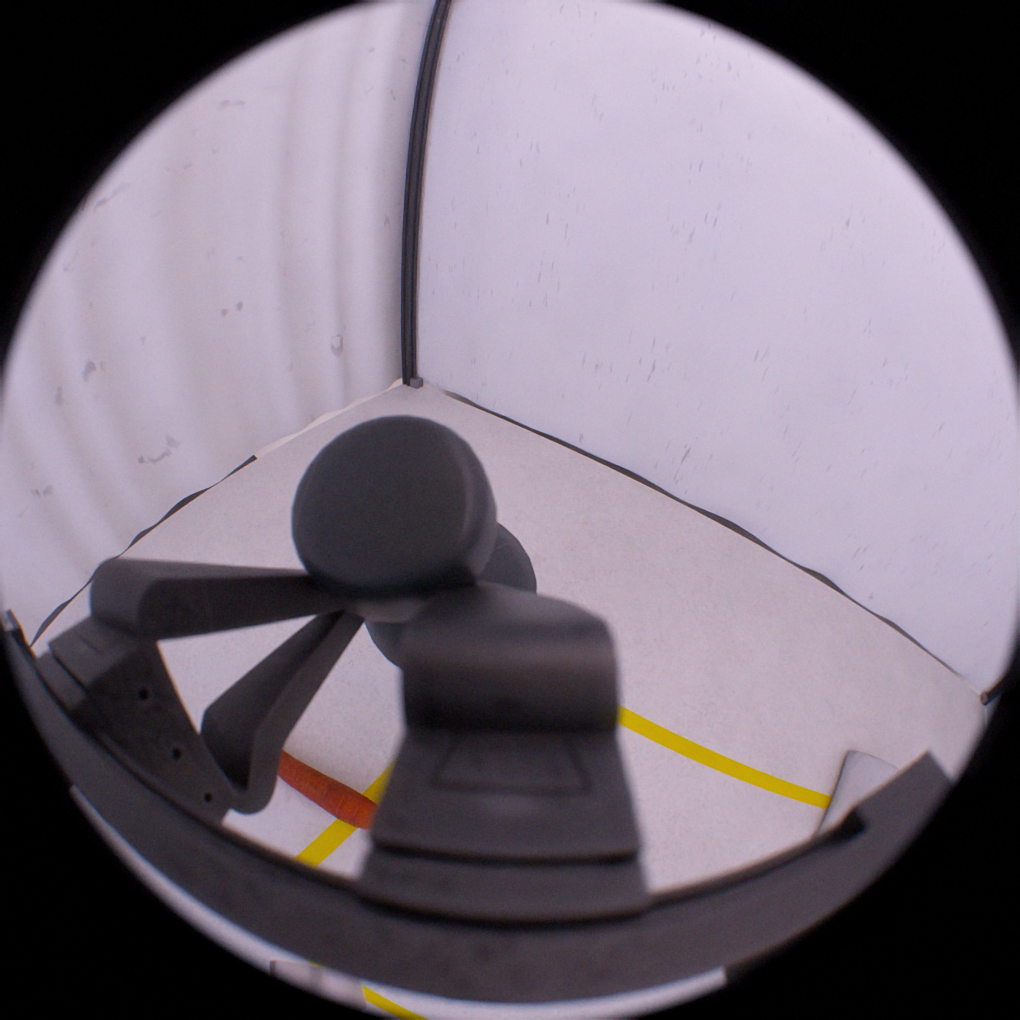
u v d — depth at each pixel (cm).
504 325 52.6
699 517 48.7
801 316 29.7
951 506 23.5
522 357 54.2
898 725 23.0
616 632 34.7
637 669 31.8
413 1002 6.9
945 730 18.8
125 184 10.8
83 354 18.2
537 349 52.1
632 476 63.4
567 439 58.1
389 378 65.9
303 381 50.9
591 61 21.0
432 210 46.9
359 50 18.7
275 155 24.9
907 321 19.9
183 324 29.2
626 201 33.4
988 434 15.6
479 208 42.9
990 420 14.7
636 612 36.6
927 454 24.6
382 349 60.3
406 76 27.9
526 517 45.2
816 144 15.0
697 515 49.0
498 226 43.2
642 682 30.9
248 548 36.4
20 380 10.2
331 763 22.6
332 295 46.4
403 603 6.8
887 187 12.0
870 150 10.1
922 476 26.0
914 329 19.7
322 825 18.5
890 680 28.4
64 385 17.3
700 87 17.6
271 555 36.3
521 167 36.1
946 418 20.7
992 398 13.4
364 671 29.1
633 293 40.0
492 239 44.9
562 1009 7.0
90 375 20.3
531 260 44.4
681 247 33.2
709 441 44.3
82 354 18.0
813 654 32.8
